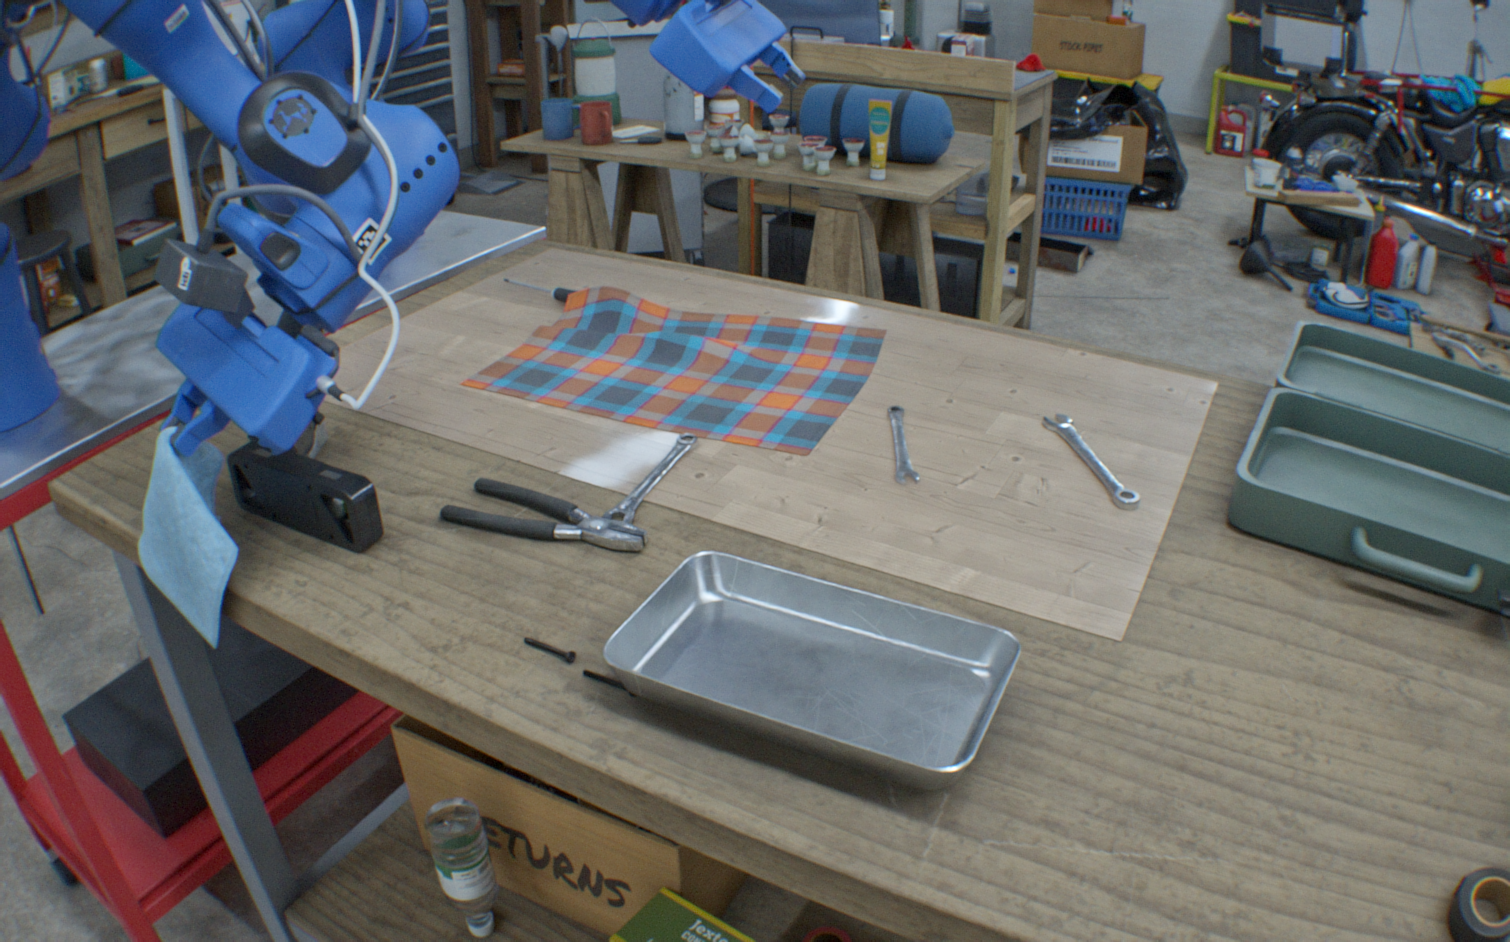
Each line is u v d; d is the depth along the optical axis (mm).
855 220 2277
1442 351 2099
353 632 753
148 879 1276
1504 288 4154
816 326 1237
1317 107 4266
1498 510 871
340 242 777
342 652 742
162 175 3892
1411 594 777
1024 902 549
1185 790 614
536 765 676
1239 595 786
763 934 1253
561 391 1091
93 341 1303
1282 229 4651
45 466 1017
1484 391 1055
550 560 835
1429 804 580
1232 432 1018
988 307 3040
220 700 1108
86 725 1393
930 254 2613
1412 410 1032
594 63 2702
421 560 834
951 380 1114
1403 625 742
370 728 1591
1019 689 702
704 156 2474
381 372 730
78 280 2686
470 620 768
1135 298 3769
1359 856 553
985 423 1030
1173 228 4563
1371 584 791
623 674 664
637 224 3841
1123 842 582
